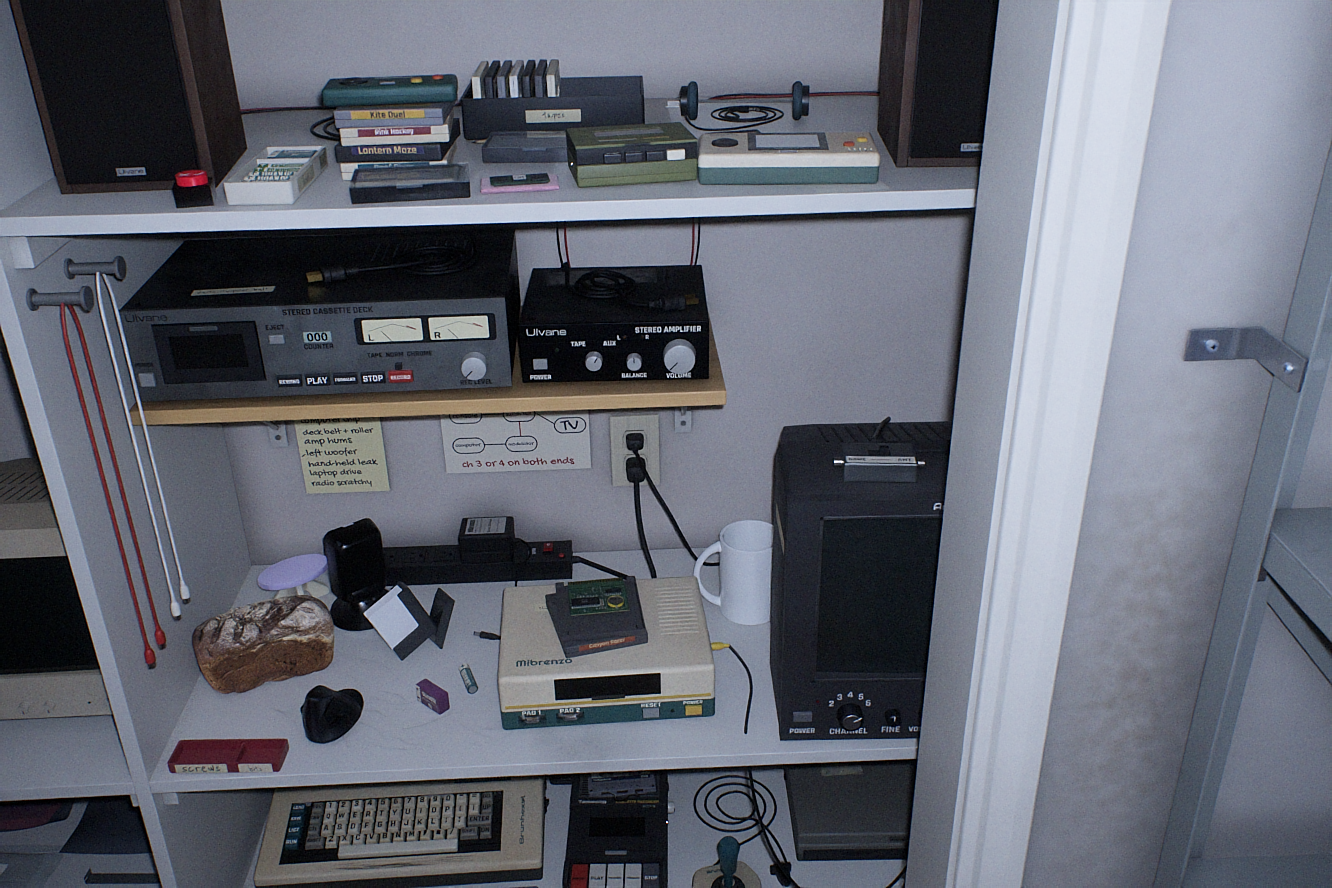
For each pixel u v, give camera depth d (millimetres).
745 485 1779
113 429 1335
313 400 1371
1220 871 1033
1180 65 765
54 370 1203
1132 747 1026
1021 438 873
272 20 1456
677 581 1596
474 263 1429
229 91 1247
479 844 1719
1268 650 984
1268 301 842
